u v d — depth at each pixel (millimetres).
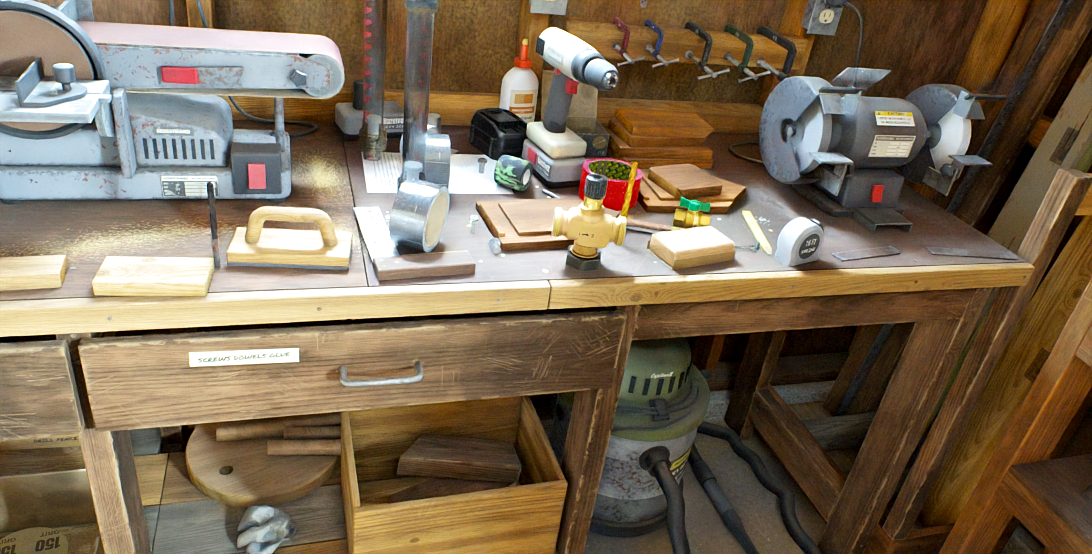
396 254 1044
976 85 1916
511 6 1556
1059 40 1675
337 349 1015
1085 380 1314
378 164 1316
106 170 1054
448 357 1074
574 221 1060
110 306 877
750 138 1717
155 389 967
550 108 1320
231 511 1433
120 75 1022
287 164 1152
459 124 1535
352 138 1387
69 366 924
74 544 1314
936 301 1341
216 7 1402
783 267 1186
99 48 998
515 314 1293
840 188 1387
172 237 1020
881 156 1354
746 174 1516
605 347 1149
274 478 1474
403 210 1022
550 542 1403
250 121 1409
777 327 1260
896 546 1692
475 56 1587
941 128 1420
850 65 1863
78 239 984
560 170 1312
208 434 1550
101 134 966
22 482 1288
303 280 973
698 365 2161
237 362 981
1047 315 1636
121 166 1028
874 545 1728
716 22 1704
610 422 1261
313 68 1089
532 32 1507
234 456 1509
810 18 1634
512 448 1530
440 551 1324
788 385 2265
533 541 1387
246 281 954
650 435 1550
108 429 977
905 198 1519
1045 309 1641
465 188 1279
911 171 1473
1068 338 1274
